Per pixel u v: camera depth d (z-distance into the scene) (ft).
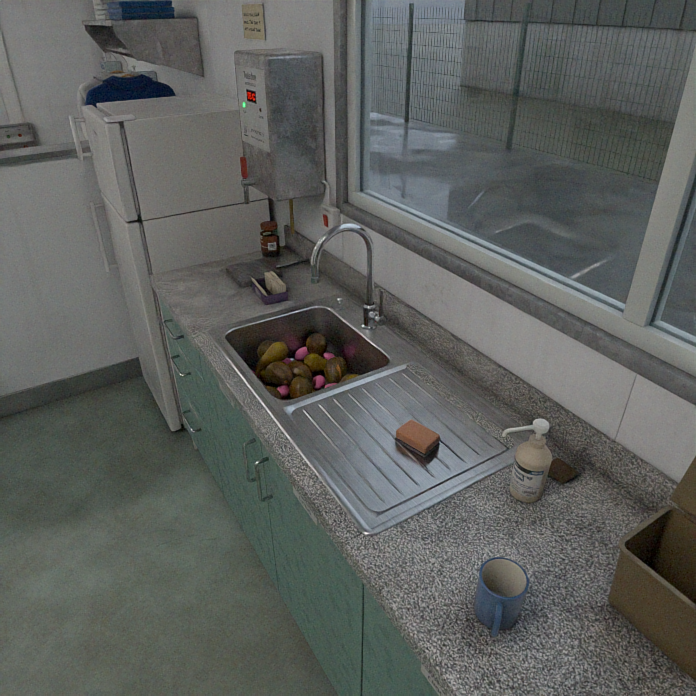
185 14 8.868
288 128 5.854
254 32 6.878
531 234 16.563
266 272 6.835
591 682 2.736
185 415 7.956
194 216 7.302
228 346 5.493
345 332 5.971
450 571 3.309
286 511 4.685
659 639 2.838
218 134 6.983
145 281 7.343
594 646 2.897
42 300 8.706
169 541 7.044
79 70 15.388
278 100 5.659
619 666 2.802
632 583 2.880
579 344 3.926
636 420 3.683
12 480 7.928
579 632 2.967
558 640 2.931
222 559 6.818
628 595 2.936
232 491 6.511
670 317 12.152
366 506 3.762
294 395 5.499
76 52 15.151
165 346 7.977
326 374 5.828
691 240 16.249
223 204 7.441
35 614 6.142
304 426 4.484
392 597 3.163
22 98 14.962
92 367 9.661
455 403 4.720
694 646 2.641
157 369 8.056
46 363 9.190
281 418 4.537
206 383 6.041
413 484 3.939
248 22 6.943
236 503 6.511
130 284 8.009
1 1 13.749
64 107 15.605
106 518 7.353
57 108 15.523
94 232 8.673
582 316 3.915
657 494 3.629
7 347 8.733
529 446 3.611
